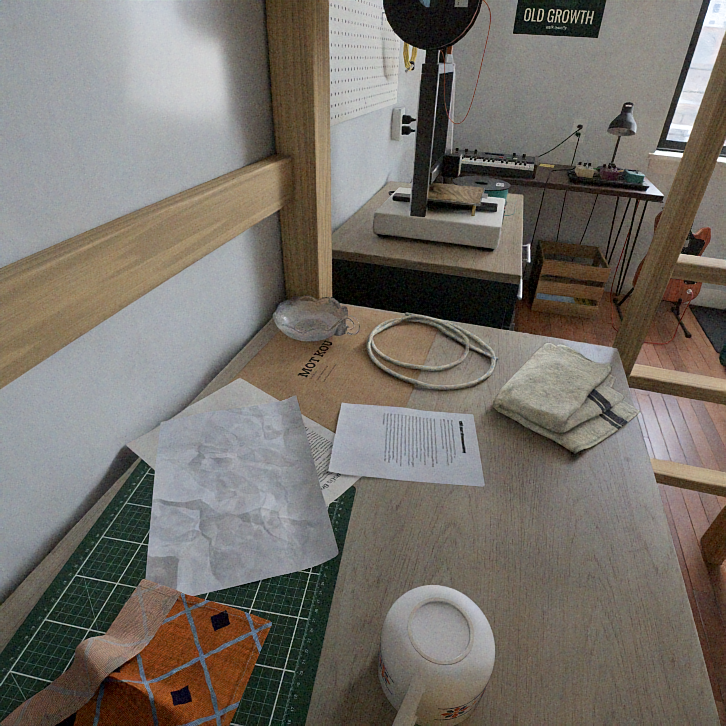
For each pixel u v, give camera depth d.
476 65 2.457
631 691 0.413
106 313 0.528
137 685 0.392
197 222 0.661
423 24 0.929
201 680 0.410
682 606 0.480
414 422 0.713
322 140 0.914
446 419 0.723
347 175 1.384
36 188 0.460
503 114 2.547
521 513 0.579
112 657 0.407
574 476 0.632
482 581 0.502
